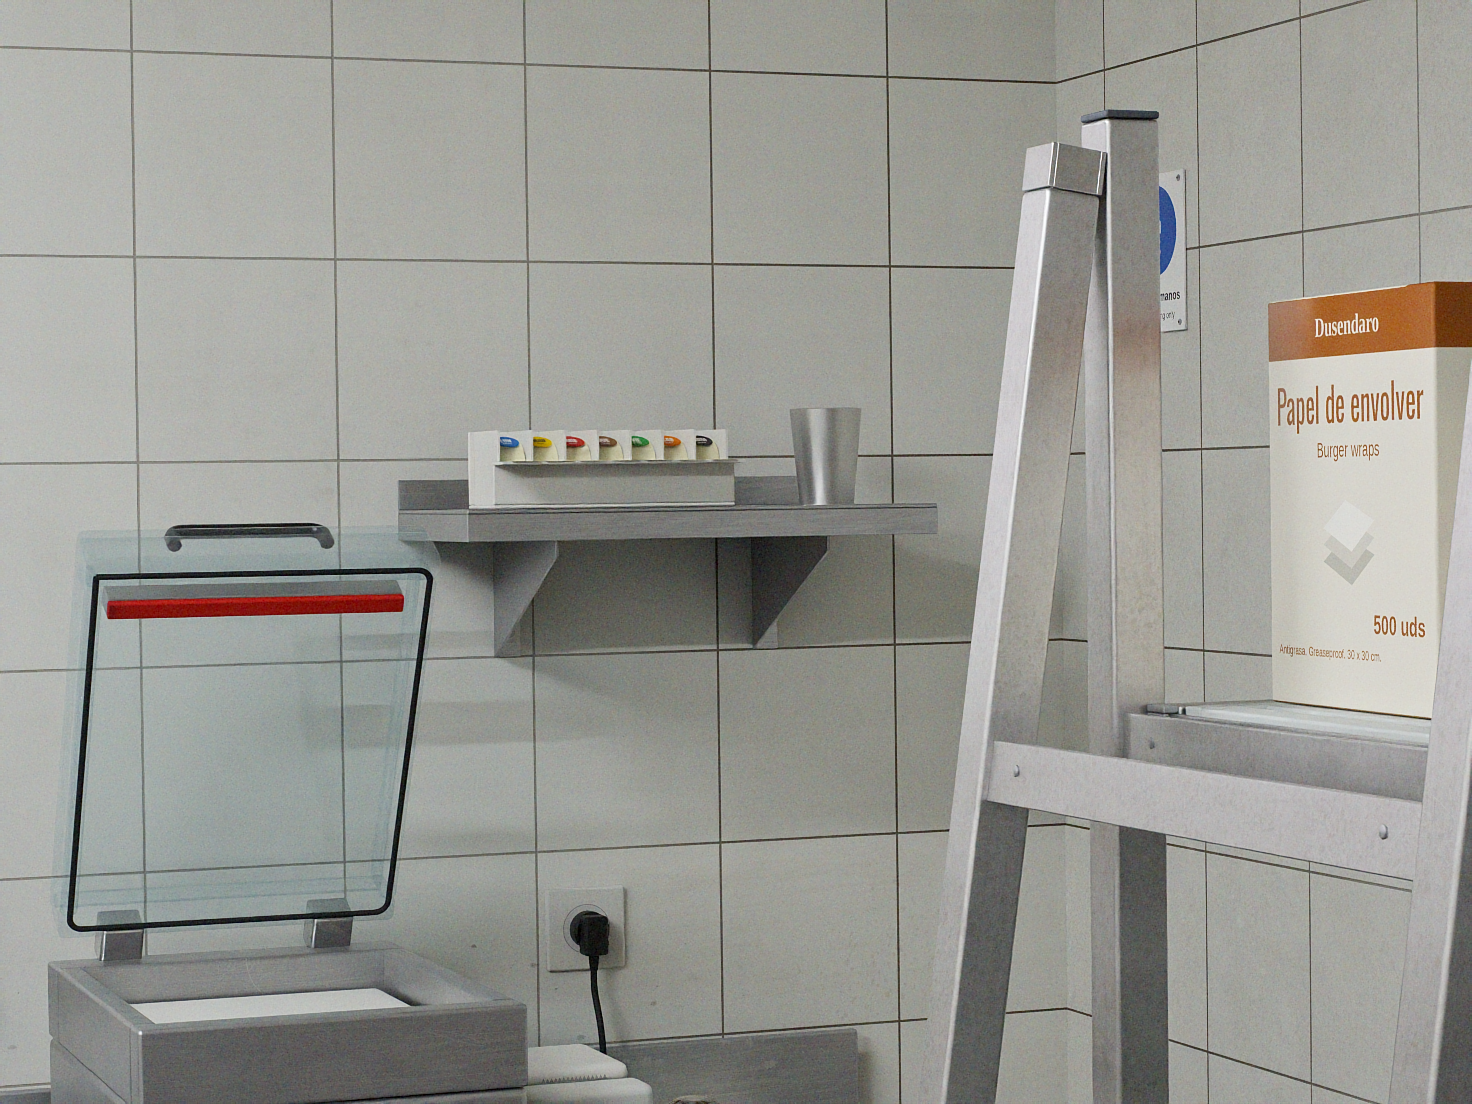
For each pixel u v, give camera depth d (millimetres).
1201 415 3317
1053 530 1651
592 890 3418
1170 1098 3403
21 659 3217
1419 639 1535
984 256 3575
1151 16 3398
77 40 3229
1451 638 1267
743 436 3479
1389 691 1562
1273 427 1665
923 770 3557
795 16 3495
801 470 3328
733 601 3477
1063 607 3611
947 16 3557
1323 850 1343
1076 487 3576
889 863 3544
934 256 3554
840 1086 3494
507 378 3387
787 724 3500
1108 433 1664
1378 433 1567
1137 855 1669
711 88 3462
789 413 3497
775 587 3421
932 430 3556
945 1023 1640
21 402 3214
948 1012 1638
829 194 3511
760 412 3486
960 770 1659
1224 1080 3297
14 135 3209
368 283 3335
